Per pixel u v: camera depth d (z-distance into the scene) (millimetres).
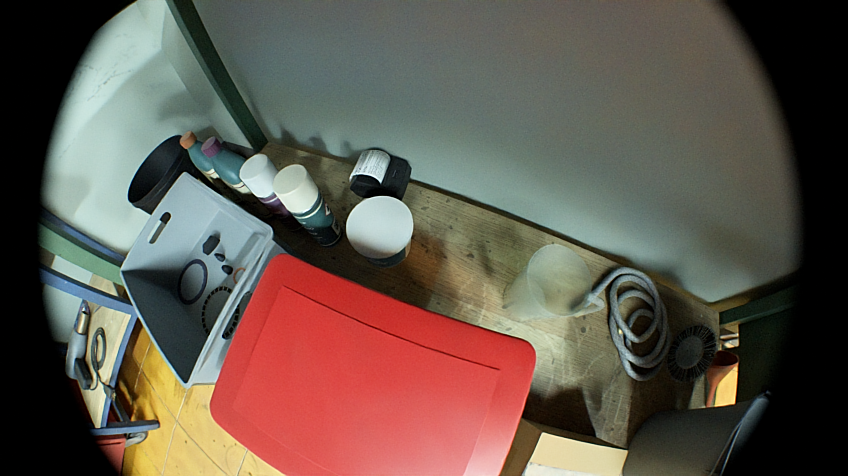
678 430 207
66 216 280
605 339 408
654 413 315
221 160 376
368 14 284
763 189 159
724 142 176
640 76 201
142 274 360
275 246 356
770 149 117
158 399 487
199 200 484
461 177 554
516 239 516
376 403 230
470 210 549
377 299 285
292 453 196
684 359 306
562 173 412
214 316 427
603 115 279
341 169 610
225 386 226
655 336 396
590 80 248
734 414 122
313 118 566
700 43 115
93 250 241
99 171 385
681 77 164
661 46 154
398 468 195
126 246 566
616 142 301
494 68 302
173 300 427
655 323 386
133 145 496
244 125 567
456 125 429
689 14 100
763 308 234
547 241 513
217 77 414
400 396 234
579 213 475
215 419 202
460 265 491
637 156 297
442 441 210
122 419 305
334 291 289
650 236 411
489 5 223
